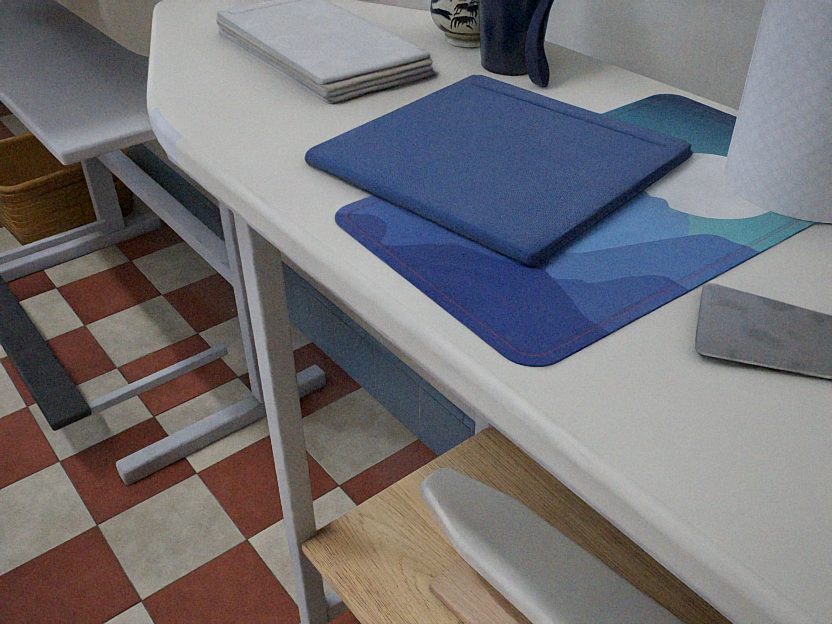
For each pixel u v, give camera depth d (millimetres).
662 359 473
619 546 1065
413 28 943
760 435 424
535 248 543
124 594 1379
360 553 1061
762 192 601
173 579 1401
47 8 1603
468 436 1486
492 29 800
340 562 1050
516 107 724
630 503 398
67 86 1281
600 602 859
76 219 2264
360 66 778
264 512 1514
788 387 453
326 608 1208
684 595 1006
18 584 1396
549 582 879
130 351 1889
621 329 496
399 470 1591
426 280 537
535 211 580
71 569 1419
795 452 415
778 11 547
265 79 823
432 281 536
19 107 1218
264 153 691
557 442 429
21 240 2219
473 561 911
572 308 511
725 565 365
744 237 574
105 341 1919
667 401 445
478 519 948
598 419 435
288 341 881
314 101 778
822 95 540
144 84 1284
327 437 1664
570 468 426
